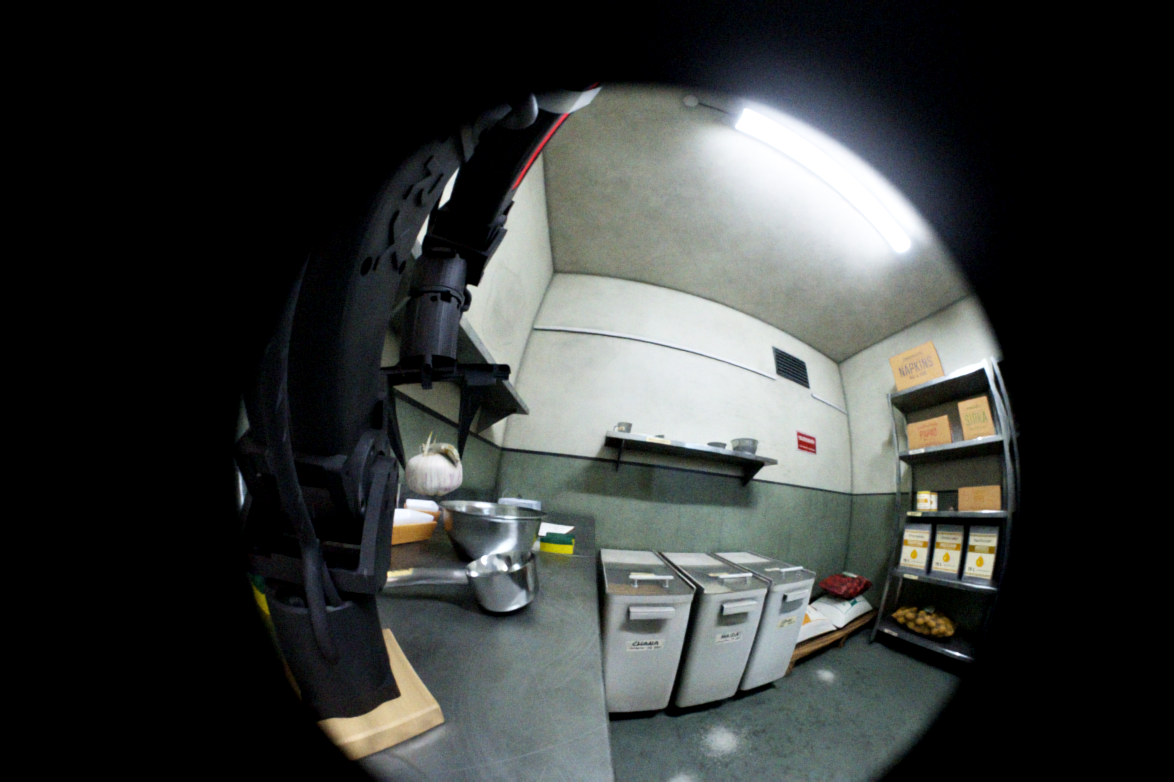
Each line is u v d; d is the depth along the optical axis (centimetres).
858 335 127.0
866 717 32.8
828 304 113.4
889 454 124.8
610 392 136.3
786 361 159.8
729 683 69.8
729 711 67.9
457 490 78.0
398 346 36.1
